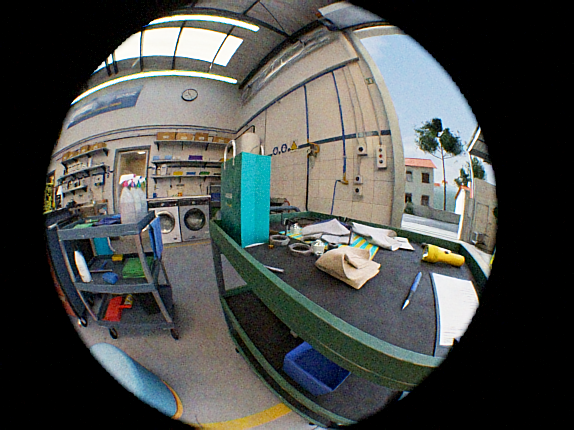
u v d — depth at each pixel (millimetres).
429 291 98
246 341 305
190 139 2357
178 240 2327
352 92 862
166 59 1118
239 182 310
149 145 2039
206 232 2651
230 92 2788
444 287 78
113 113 1085
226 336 709
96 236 274
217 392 244
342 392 96
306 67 1185
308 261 271
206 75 1765
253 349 272
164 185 2462
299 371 158
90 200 1217
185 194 2771
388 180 825
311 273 226
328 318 93
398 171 694
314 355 258
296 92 1455
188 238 2446
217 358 506
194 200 2416
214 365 444
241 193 308
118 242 1743
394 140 662
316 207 1481
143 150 2028
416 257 218
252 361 420
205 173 2725
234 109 2999
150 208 1928
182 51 1076
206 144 2697
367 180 983
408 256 234
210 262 1786
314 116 1321
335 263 195
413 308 88
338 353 73
